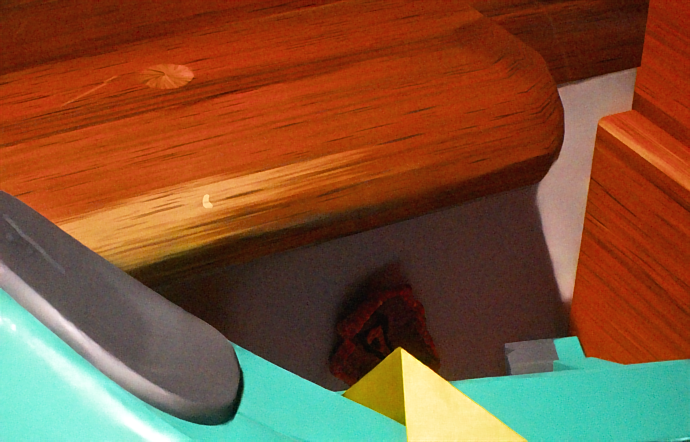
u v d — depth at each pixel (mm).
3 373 126
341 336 336
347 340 336
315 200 262
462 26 303
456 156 272
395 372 152
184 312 147
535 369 284
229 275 315
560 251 359
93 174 255
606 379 242
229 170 258
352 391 157
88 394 124
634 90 373
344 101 276
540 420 229
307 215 262
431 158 270
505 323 364
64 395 124
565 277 365
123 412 124
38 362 125
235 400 139
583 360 280
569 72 328
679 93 373
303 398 145
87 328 132
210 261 259
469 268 347
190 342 141
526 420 229
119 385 127
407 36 299
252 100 276
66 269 140
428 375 146
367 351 343
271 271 320
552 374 248
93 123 269
